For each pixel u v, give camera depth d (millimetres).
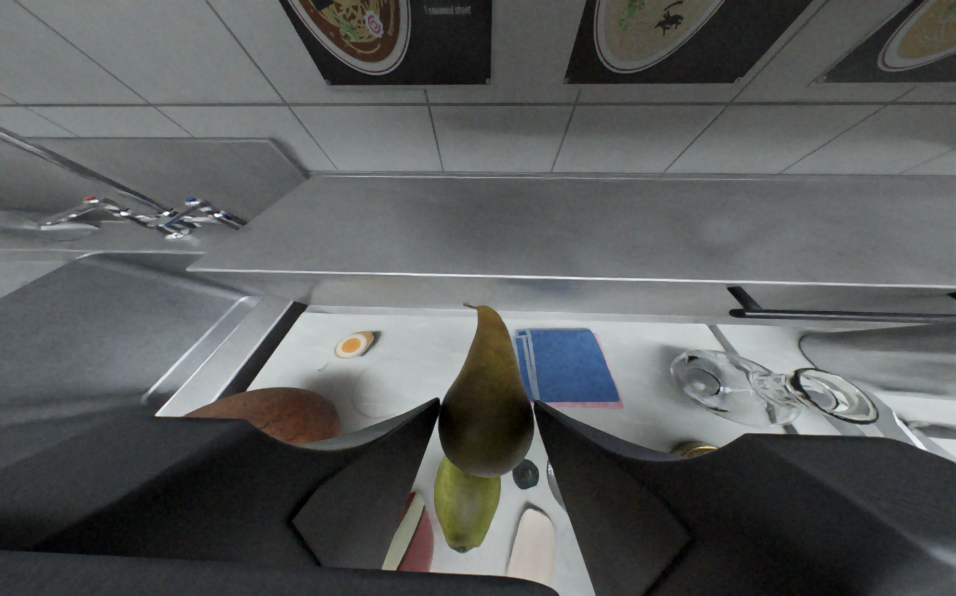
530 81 221
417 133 276
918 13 170
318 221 241
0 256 400
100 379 419
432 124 265
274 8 180
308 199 274
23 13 187
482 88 227
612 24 181
